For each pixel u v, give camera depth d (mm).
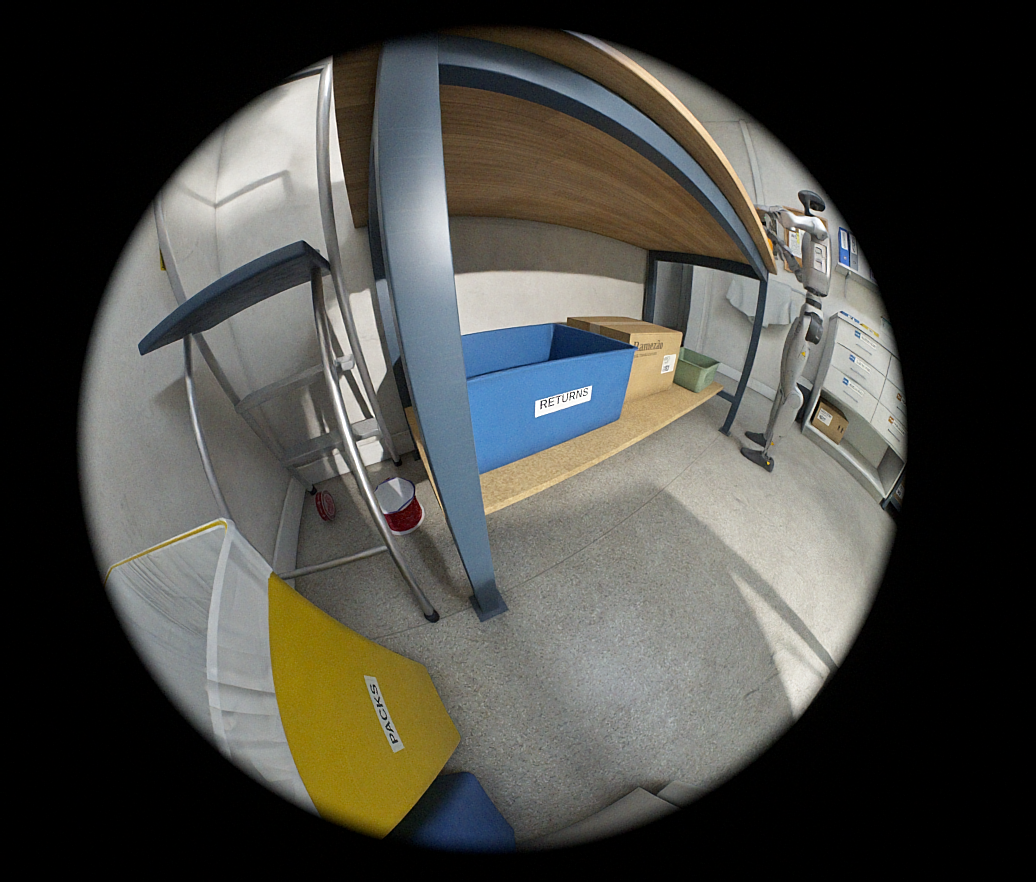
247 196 225
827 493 406
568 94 55
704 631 312
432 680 333
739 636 256
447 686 324
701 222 338
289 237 400
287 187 290
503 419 467
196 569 83
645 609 410
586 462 530
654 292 1035
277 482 625
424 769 85
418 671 300
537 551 589
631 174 236
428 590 514
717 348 1597
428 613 436
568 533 623
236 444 440
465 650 392
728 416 864
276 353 567
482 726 250
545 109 105
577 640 388
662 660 298
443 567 566
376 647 220
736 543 464
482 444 478
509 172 303
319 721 57
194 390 224
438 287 130
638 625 384
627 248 897
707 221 314
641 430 613
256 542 410
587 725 225
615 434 607
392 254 107
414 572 554
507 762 177
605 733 200
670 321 2343
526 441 528
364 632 410
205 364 320
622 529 606
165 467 172
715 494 632
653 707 216
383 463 925
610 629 393
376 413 684
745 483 633
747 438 849
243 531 374
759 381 1280
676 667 272
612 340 601
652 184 248
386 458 942
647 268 1002
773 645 175
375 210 311
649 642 343
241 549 92
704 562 458
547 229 727
